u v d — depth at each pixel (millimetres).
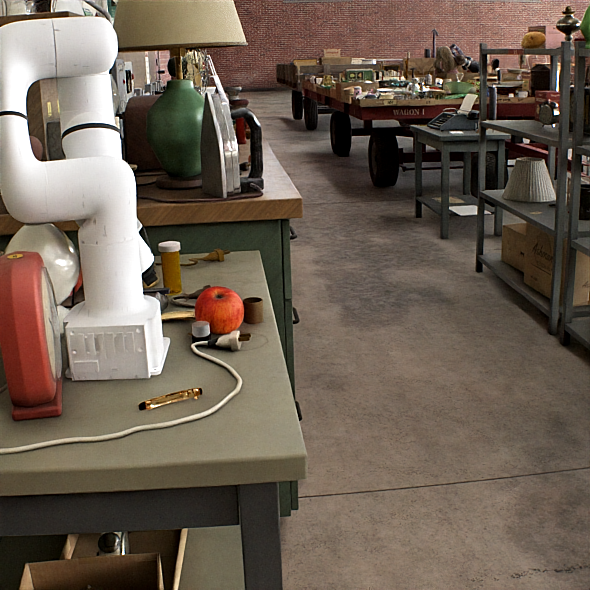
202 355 1075
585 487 2118
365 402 2747
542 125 3757
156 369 1027
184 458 805
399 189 6892
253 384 983
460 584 1754
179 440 844
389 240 5061
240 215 1671
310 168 8319
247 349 1100
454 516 2032
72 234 1674
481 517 2018
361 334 3410
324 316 3661
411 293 3950
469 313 3616
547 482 2161
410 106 6071
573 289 3099
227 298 1140
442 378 2915
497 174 4954
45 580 1249
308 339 3377
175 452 818
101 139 1059
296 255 4775
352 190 6917
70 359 1002
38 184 952
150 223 1661
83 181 969
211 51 26291
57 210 970
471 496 2121
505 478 2200
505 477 2209
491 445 2396
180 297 1325
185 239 1697
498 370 2960
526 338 3271
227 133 1678
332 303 3844
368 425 2575
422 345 3252
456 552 1877
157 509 855
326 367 3069
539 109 3946
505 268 3967
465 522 2001
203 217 1666
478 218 4186
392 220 5648
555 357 3053
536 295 3515
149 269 1166
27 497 840
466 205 5291
